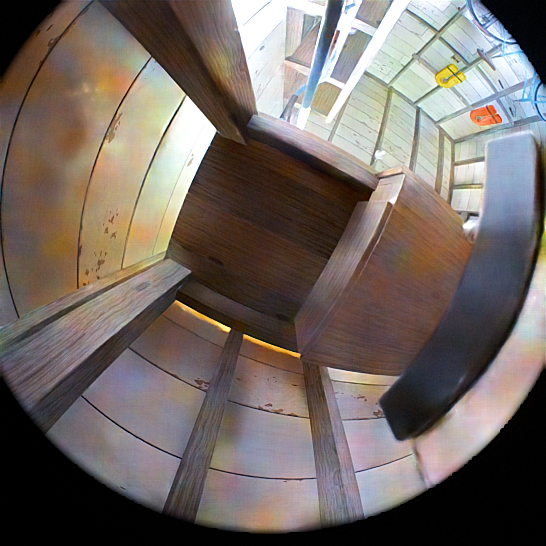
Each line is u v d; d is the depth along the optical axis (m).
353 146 2.001
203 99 0.260
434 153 2.071
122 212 0.406
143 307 0.298
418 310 0.364
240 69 0.228
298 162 0.493
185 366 0.374
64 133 0.150
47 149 0.129
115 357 0.207
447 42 0.657
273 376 0.470
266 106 1.134
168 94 0.349
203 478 0.075
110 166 0.300
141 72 0.231
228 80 0.221
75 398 0.079
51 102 0.093
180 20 0.080
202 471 0.089
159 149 0.441
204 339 0.509
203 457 0.118
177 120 0.444
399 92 2.055
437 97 1.591
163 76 0.293
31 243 0.139
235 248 0.527
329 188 0.498
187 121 0.491
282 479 0.127
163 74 0.289
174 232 0.529
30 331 0.098
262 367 0.494
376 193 0.444
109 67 0.157
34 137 0.093
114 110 0.233
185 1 0.064
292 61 0.662
